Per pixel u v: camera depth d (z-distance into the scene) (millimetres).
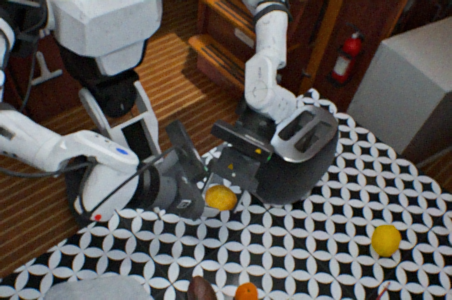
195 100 2424
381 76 1752
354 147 1329
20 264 1702
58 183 1969
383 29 1745
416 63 1604
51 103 2161
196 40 2360
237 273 1019
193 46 2327
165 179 714
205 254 1043
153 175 694
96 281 965
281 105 833
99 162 637
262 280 1013
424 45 1689
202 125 2301
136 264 1008
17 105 2008
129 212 1098
